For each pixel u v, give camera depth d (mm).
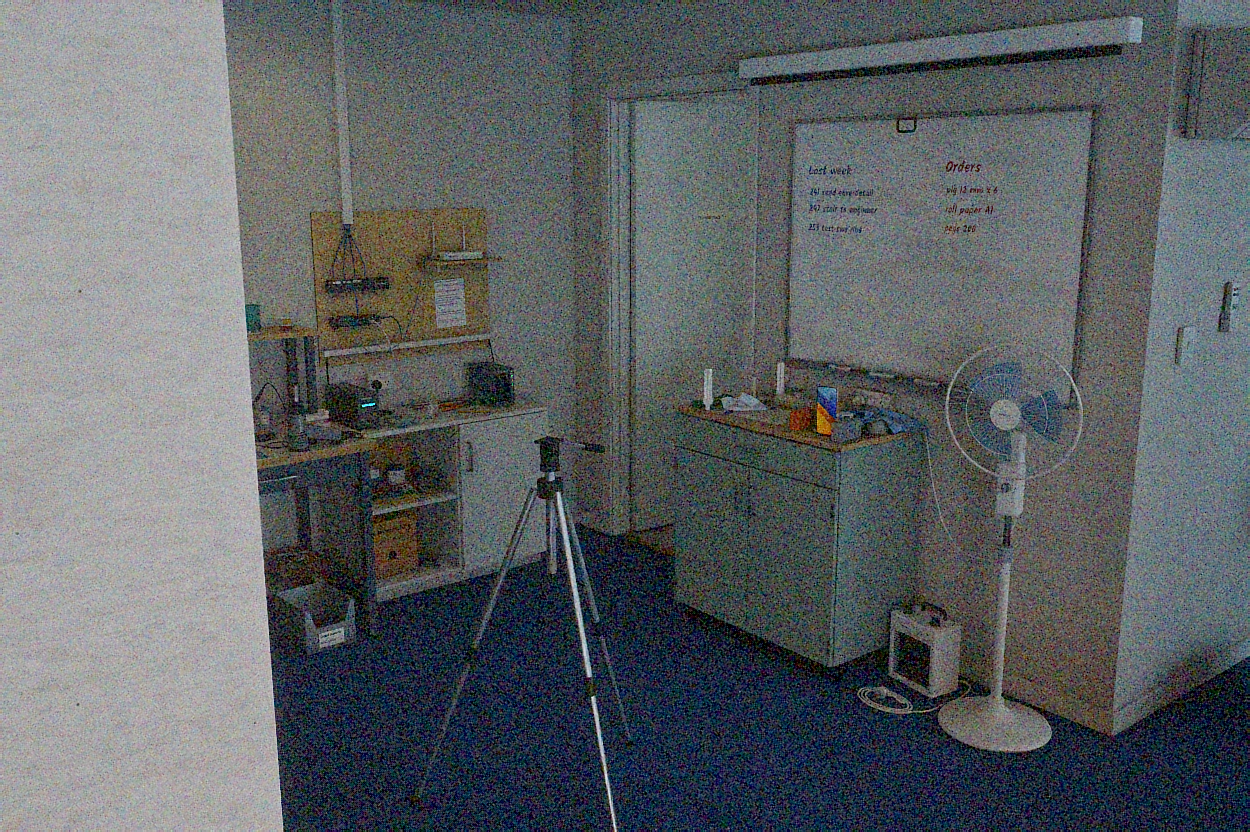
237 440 539
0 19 451
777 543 3918
